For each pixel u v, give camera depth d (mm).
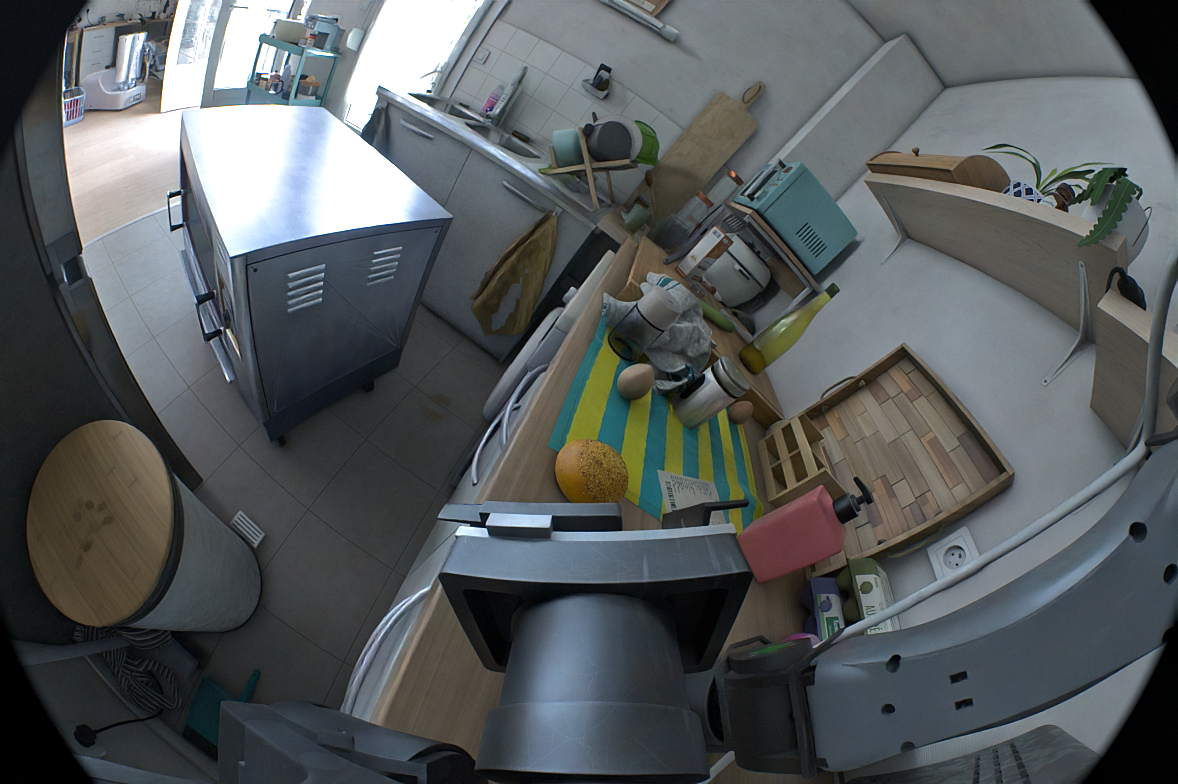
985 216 282
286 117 585
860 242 868
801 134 1051
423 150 1049
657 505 347
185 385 600
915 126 735
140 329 497
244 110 469
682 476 407
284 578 586
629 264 854
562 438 325
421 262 823
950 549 286
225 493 579
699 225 1396
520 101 1312
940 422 398
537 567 91
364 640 630
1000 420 286
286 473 753
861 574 326
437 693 131
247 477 654
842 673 82
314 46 929
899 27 493
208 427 619
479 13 983
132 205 495
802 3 690
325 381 794
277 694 377
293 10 760
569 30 1046
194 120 315
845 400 639
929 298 530
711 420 563
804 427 585
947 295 479
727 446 542
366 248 602
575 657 65
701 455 469
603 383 427
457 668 148
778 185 827
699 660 104
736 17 848
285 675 426
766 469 571
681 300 573
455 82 1258
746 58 974
